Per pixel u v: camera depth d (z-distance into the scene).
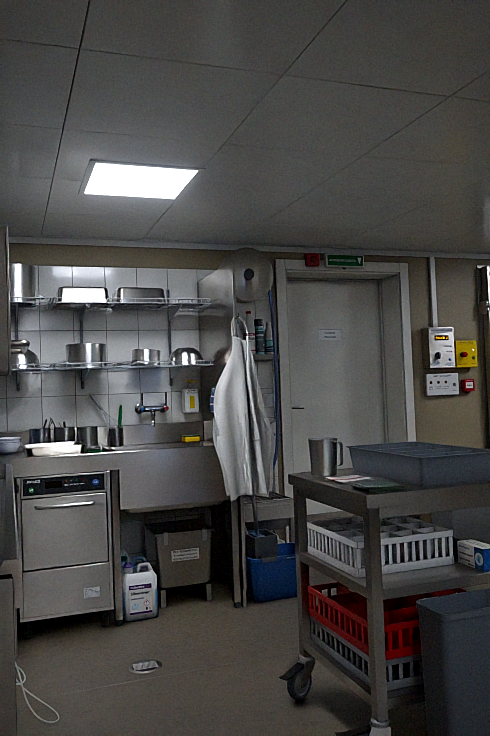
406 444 2.801
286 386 4.577
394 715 2.435
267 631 3.317
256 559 3.743
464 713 1.988
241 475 3.618
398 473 2.372
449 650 1.980
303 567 2.624
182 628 3.403
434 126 2.562
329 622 2.444
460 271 5.114
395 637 2.268
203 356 4.320
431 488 2.184
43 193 3.229
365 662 2.356
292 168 2.996
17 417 4.003
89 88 2.134
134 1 1.667
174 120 2.413
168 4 1.686
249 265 4.358
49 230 3.961
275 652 3.052
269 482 3.677
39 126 2.421
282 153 2.797
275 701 2.578
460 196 3.558
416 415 4.926
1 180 3.011
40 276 4.085
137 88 2.147
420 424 4.934
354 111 2.393
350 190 3.371
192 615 3.593
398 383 4.948
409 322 4.925
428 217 3.990
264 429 3.683
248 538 3.912
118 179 3.044
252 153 2.784
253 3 1.695
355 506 2.198
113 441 4.150
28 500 3.327
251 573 3.774
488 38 1.914
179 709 2.542
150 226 3.956
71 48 1.883
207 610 3.665
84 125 2.427
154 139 2.588
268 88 2.182
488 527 4.645
